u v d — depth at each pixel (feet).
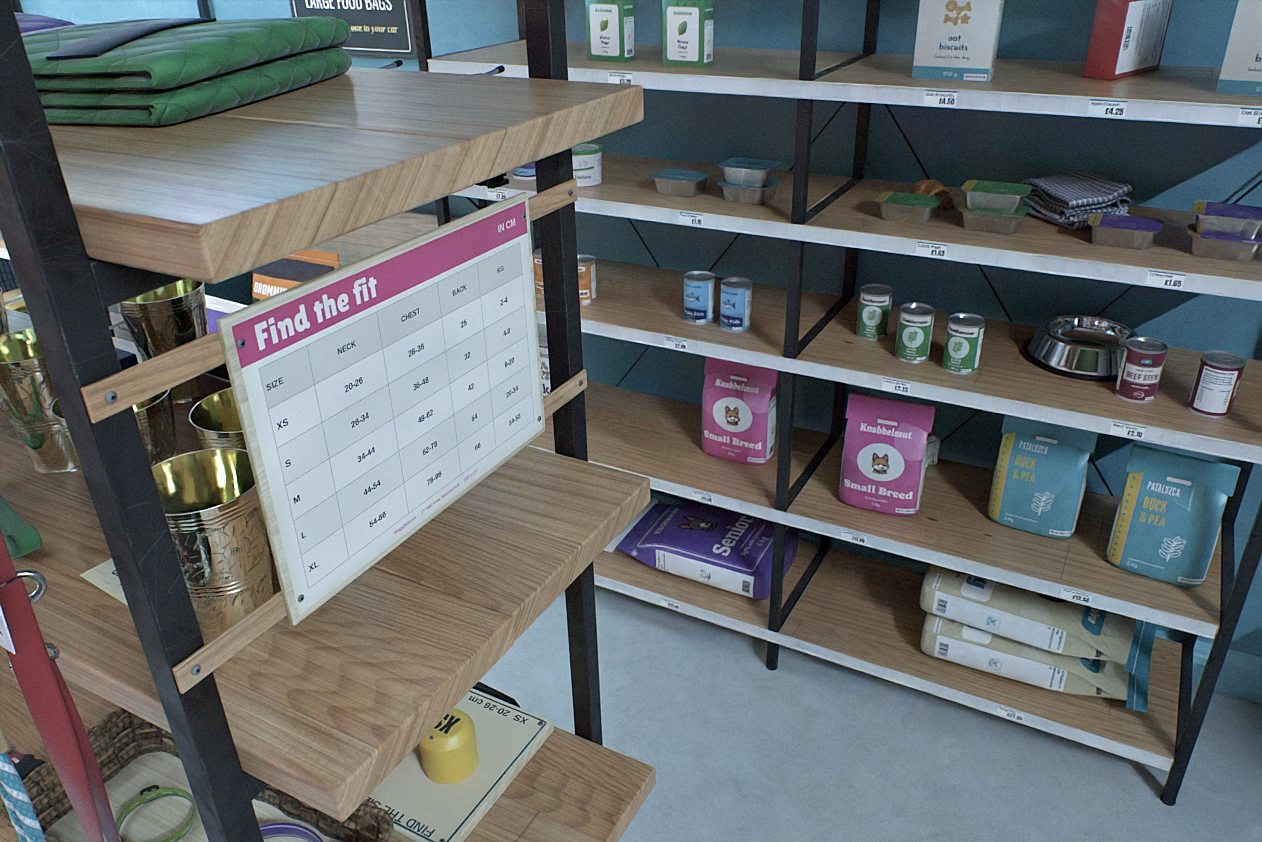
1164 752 6.841
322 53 2.607
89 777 2.157
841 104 7.361
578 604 3.447
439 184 1.841
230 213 1.457
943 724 7.687
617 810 3.448
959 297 7.661
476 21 8.724
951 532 7.201
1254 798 6.987
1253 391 6.261
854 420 7.301
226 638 1.972
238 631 1.997
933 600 7.491
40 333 1.575
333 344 2.040
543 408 2.855
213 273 1.435
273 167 1.725
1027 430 6.979
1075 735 7.084
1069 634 7.028
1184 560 6.462
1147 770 7.234
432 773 3.497
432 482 2.448
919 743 7.519
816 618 8.220
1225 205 5.665
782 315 7.623
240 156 1.813
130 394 1.663
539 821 3.414
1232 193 6.466
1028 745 7.476
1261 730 7.556
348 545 2.216
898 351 6.812
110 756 3.597
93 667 2.302
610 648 8.574
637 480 3.004
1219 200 6.519
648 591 8.606
